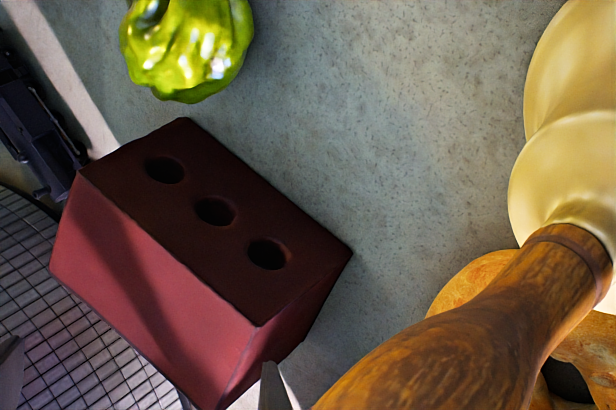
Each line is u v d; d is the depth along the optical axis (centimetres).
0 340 34.5
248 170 32.0
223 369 29.1
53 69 36.5
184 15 27.0
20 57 37.4
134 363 37.4
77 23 34.6
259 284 28.6
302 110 29.9
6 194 39.5
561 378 28.2
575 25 22.4
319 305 32.3
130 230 29.0
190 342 29.5
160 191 30.0
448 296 26.7
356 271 31.4
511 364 14.2
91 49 34.7
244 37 28.3
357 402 13.0
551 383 28.5
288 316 29.6
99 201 29.3
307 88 29.4
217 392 29.7
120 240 29.5
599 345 23.6
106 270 30.6
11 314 35.3
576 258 16.8
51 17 35.3
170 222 29.2
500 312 15.2
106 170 29.8
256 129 31.4
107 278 30.8
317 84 29.1
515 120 25.6
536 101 23.7
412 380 13.2
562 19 22.9
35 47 36.6
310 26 28.4
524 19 24.3
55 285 36.8
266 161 31.8
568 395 28.3
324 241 30.8
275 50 29.6
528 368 14.7
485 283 25.5
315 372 34.7
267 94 30.5
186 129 32.5
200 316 28.7
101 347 36.7
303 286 29.2
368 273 31.1
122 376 36.9
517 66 24.9
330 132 29.6
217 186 31.0
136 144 31.1
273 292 28.6
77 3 34.1
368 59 27.6
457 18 25.4
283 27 29.0
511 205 20.2
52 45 36.0
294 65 29.4
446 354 13.8
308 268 29.7
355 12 27.2
